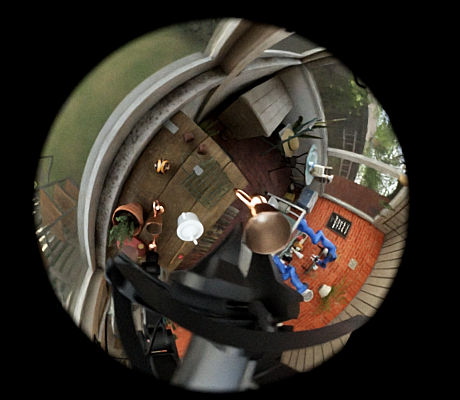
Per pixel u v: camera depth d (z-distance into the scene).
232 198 0.424
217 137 0.962
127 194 0.228
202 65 0.088
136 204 0.237
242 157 1.212
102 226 0.184
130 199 0.239
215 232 1.588
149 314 0.107
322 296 0.549
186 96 0.158
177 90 0.137
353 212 0.851
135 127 0.144
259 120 0.569
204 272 0.069
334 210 1.237
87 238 0.121
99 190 0.142
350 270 0.511
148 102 0.110
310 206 1.469
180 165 0.277
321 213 1.461
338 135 1.143
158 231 0.218
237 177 0.388
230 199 0.421
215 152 0.305
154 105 0.137
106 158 0.116
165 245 0.375
